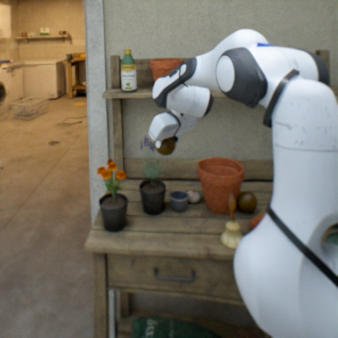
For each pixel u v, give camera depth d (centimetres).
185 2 160.7
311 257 44.9
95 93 164.2
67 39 784.0
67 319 179.4
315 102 49.5
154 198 123.8
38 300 191.0
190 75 81.4
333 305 44.1
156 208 124.5
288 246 46.4
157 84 96.9
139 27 163.6
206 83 79.5
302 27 153.5
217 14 158.6
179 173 154.2
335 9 151.6
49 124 537.3
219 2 158.5
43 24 792.1
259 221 116.0
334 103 50.3
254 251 48.7
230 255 102.2
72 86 749.0
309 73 59.0
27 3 797.7
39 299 191.5
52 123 542.2
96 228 118.1
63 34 764.8
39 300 190.9
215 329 151.5
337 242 106.3
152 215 125.2
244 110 156.8
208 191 124.1
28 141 459.9
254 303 46.5
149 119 162.7
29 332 176.8
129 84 145.8
